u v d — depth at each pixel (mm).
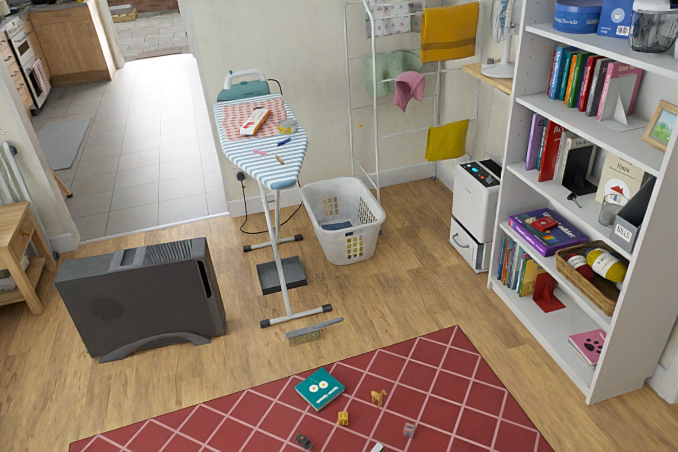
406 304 2467
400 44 2994
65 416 2047
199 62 2725
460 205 2606
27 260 2761
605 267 1801
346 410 1973
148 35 8354
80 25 5802
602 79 1690
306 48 2849
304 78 2935
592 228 1711
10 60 4794
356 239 2928
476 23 2467
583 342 2032
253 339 2339
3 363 2318
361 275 2680
